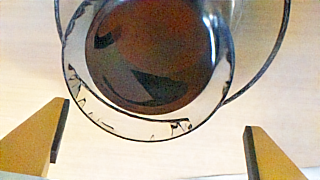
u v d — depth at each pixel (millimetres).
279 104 326
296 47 312
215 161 349
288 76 319
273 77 321
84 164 369
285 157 204
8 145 196
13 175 153
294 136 332
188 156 351
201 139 345
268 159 203
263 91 326
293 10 305
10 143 197
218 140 343
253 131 217
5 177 152
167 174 359
